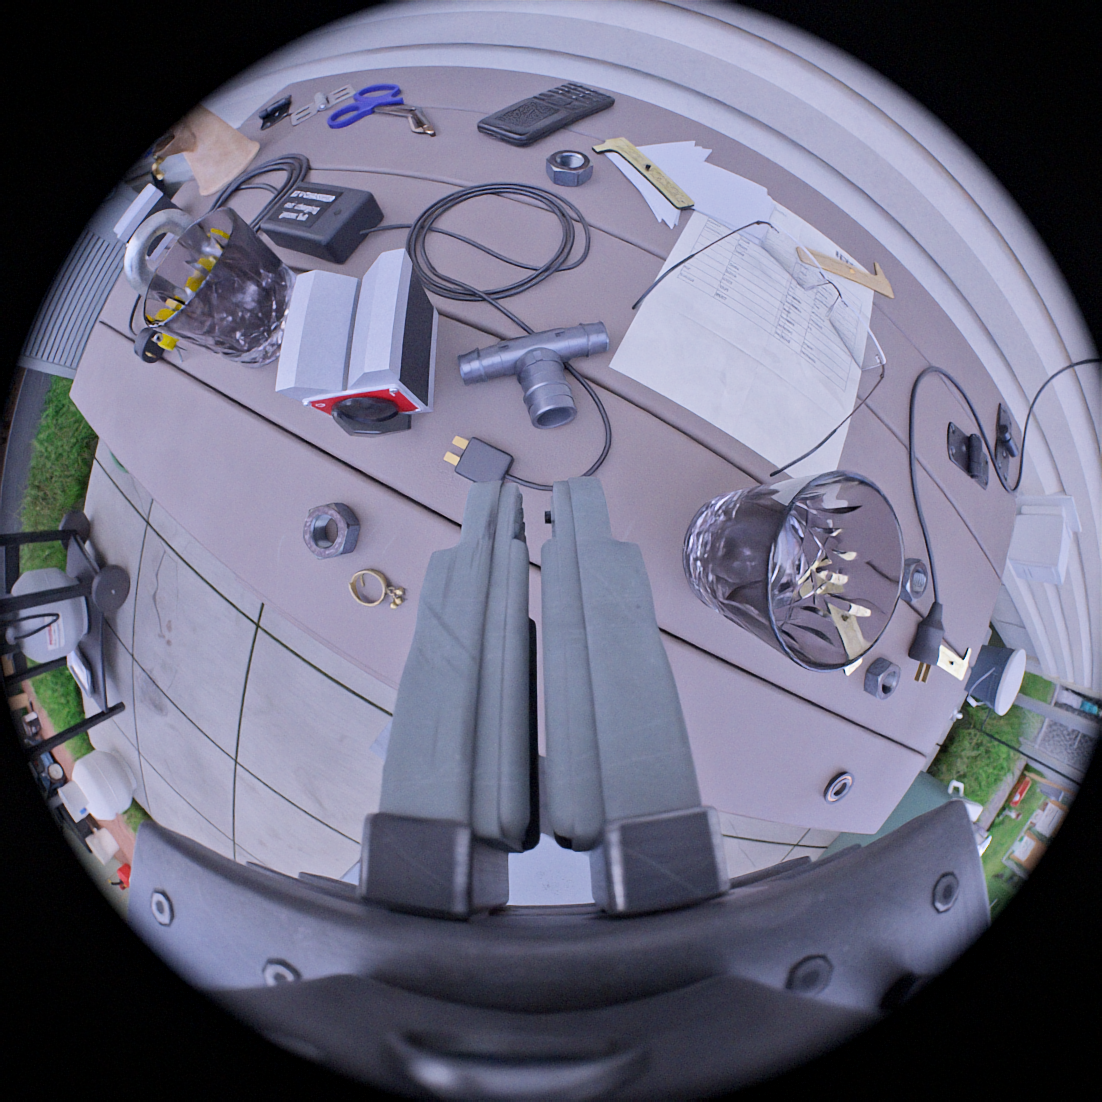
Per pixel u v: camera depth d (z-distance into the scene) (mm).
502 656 51
